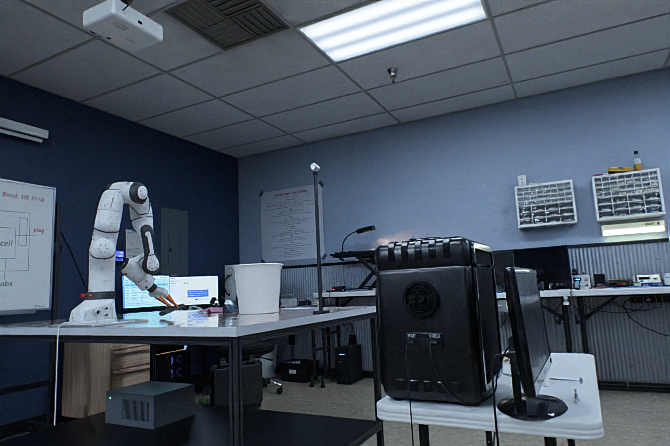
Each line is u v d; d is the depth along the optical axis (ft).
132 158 15.345
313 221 18.225
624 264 13.269
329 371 16.485
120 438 8.254
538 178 14.609
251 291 7.993
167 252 16.246
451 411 4.399
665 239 12.836
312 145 18.634
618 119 13.756
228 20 10.059
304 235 18.362
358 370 15.987
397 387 4.775
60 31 10.150
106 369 11.664
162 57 11.464
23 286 10.427
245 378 11.301
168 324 6.227
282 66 12.212
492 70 13.018
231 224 19.520
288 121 16.224
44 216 11.010
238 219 19.971
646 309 12.905
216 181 18.956
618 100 13.807
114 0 7.038
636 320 13.002
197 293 16.271
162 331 5.741
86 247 13.555
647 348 12.805
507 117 15.237
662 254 12.878
